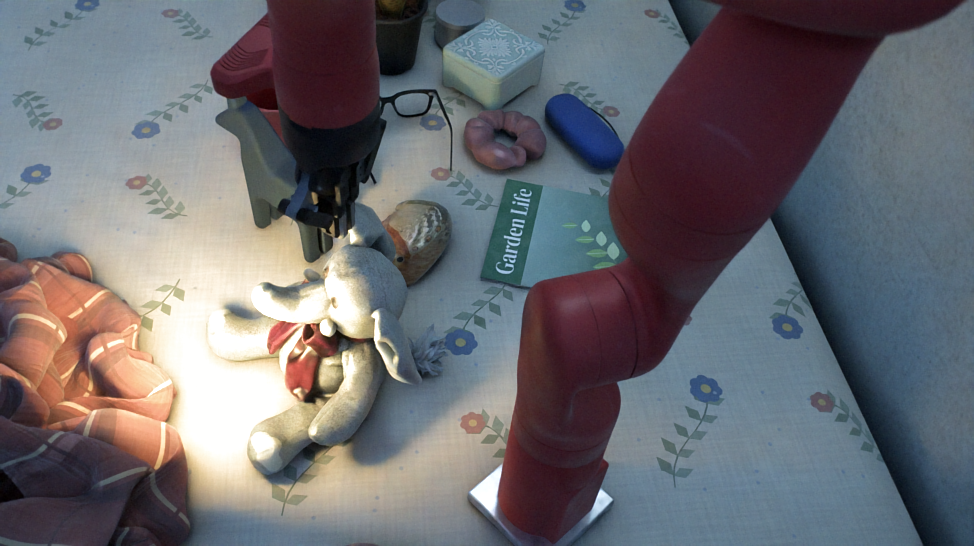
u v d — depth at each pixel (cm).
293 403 97.9
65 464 81.6
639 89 141.5
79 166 121.6
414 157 126.8
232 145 125.9
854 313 117.8
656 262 51.7
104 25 143.2
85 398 90.2
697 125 44.5
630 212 50.3
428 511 90.8
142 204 116.9
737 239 48.9
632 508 92.7
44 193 117.5
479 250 115.7
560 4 157.0
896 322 108.5
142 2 147.7
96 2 146.8
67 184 119.0
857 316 117.1
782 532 92.0
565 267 114.0
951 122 97.0
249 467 92.5
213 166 122.9
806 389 104.6
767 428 100.6
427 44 145.7
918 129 102.8
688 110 44.7
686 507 93.2
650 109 47.6
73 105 130.4
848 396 105.8
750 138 43.6
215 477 91.5
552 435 72.6
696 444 98.4
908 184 105.1
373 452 94.8
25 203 116.2
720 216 46.4
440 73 140.6
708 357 106.8
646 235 50.2
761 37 41.7
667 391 102.9
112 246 111.6
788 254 135.4
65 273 98.9
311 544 87.6
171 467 86.2
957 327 97.4
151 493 86.0
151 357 97.1
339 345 91.0
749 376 105.3
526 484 81.6
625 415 100.3
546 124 134.2
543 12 154.9
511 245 115.9
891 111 107.8
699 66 44.3
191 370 100.1
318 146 63.4
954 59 96.1
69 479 83.0
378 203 120.1
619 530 90.9
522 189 123.2
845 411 103.2
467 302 109.7
